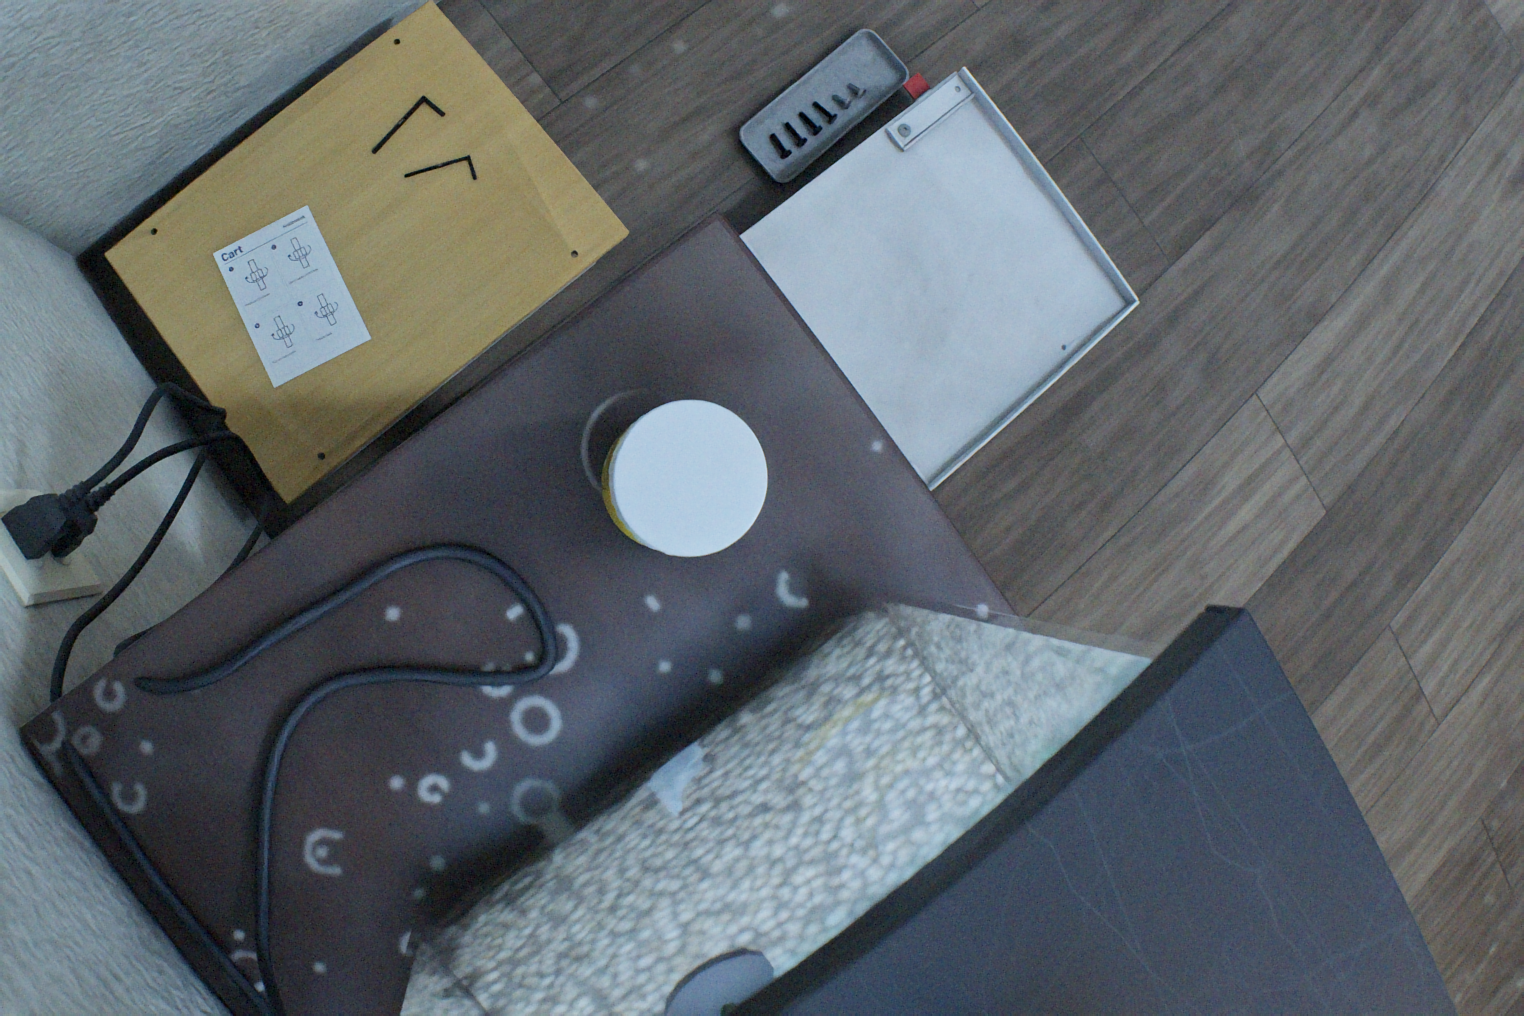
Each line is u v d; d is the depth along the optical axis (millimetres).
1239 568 1185
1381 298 1228
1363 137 1257
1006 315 1137
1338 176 1249
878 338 1134
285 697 441
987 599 446
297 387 1104
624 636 445
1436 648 1168
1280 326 1223
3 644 488
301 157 1134
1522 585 1177
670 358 459
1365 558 1185
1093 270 1144
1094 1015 174
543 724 440
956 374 1129
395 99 1142
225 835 433
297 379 1105
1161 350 1218
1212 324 1223
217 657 443
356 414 1101
